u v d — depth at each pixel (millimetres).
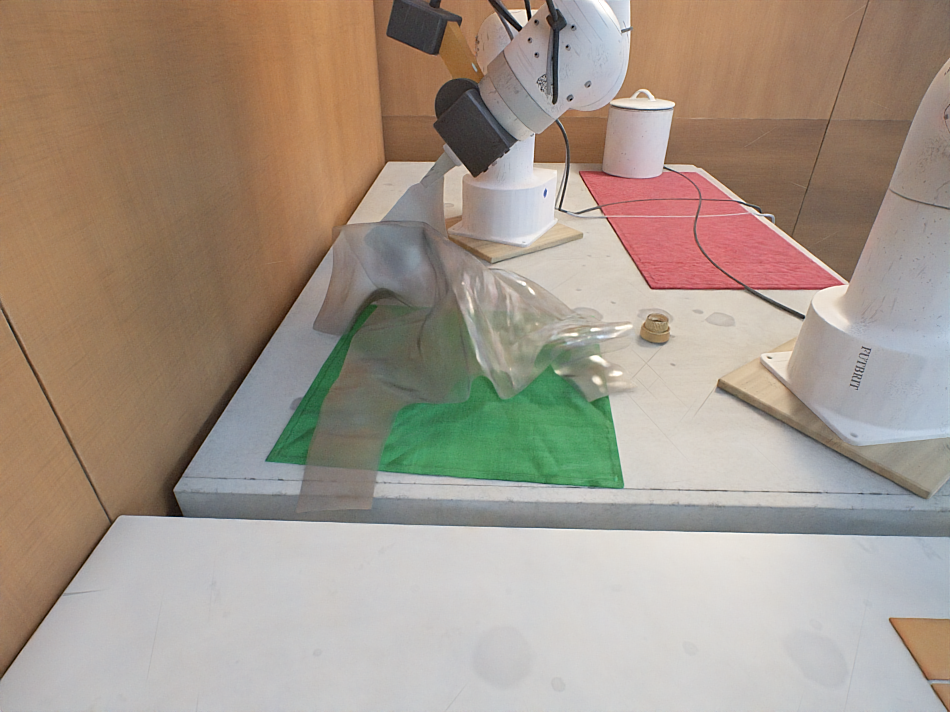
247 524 348
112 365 352
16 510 280
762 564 324
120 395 360
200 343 462
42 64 291
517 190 754
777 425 463
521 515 401
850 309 443
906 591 309
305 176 722
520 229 786
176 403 427
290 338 582
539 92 474
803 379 471
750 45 1131
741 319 620
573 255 776
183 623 292
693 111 1202
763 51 1136
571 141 1244
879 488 402
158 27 393
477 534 343
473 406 483
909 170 386
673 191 1032
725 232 846
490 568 322
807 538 340
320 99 778
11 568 277
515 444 441
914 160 383
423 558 328
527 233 795
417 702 259
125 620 293
